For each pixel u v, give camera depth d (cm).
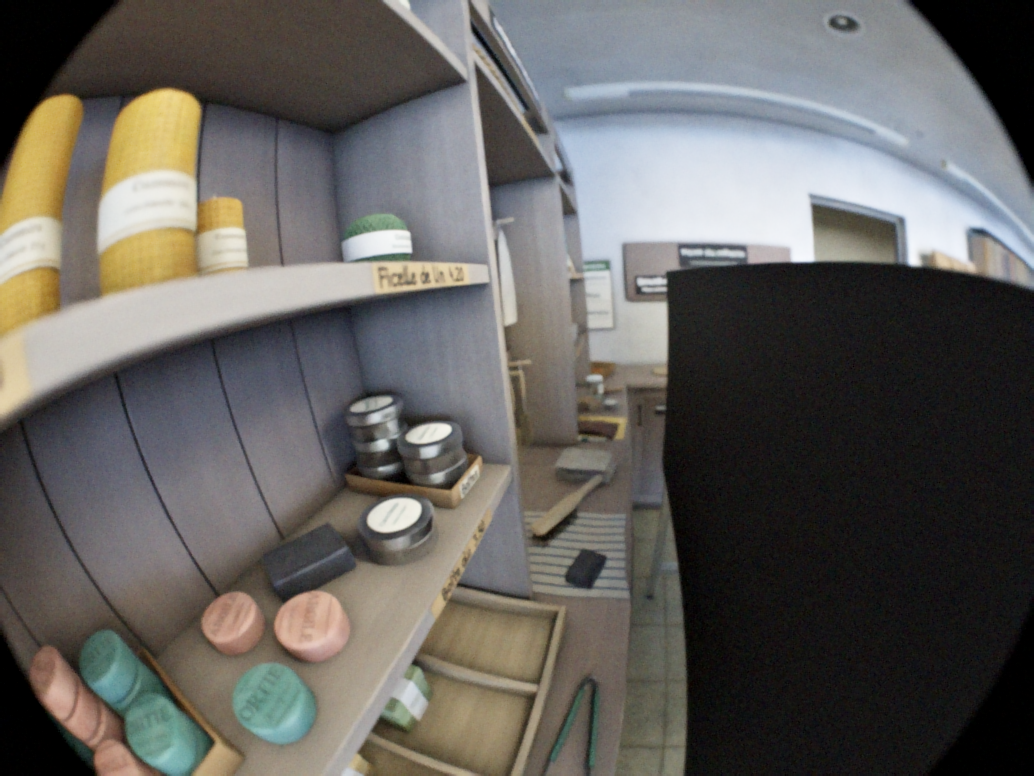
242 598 21.1
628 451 111.6
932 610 5.2
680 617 128.0
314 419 39.8
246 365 29.7
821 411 20.9
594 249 199.6
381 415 39.2
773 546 27.4
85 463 12.0
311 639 18.4
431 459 37.6
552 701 39.2
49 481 8.0
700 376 64.9
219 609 19.2
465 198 36.2
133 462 16.9
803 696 13.4
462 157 34.4
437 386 45.8
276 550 27.2
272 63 16.6
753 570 31.3
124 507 15.3
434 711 37.3
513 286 107.5
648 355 212.6
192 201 10.4
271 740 10.6
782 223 156.6
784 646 19.6
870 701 6.3
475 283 35.0
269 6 8.9
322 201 37.7
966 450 5.6
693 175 165.0
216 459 25.8
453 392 45.4
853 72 47.7
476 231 37.3
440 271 27.5
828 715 9.3
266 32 11.9
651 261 188.7
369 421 38.7
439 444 37.4
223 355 26.8
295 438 36.4
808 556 20.2
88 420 12.6
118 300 5.8
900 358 11.1
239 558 26.7
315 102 26.8
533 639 50.1
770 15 43.1
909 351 10.2
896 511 10.6
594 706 35.8
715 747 23.5
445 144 34.3
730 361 45.4
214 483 25.3
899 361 11.2
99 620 9.0
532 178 92.8
